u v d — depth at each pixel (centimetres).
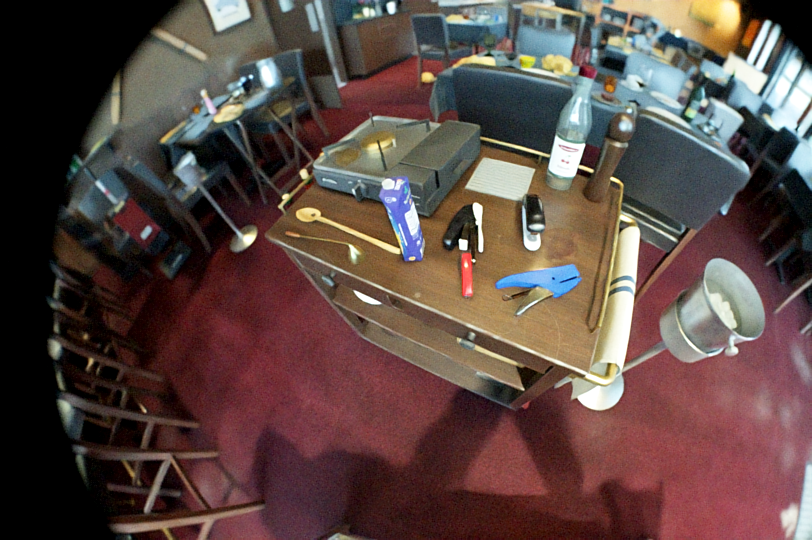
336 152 58.2
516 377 74.1
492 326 44.9
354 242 53.6
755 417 101.8
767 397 106.1
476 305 46.7
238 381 116.6
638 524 86.2
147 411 75.4
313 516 89.6
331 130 231.6
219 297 141.0
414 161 51.1
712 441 99.8
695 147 61.7
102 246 115.1
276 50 192.5
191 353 122.5
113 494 67.7
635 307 136.1
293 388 116.7
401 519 91.9
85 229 93.4
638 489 93.9
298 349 126.0
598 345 53.0
